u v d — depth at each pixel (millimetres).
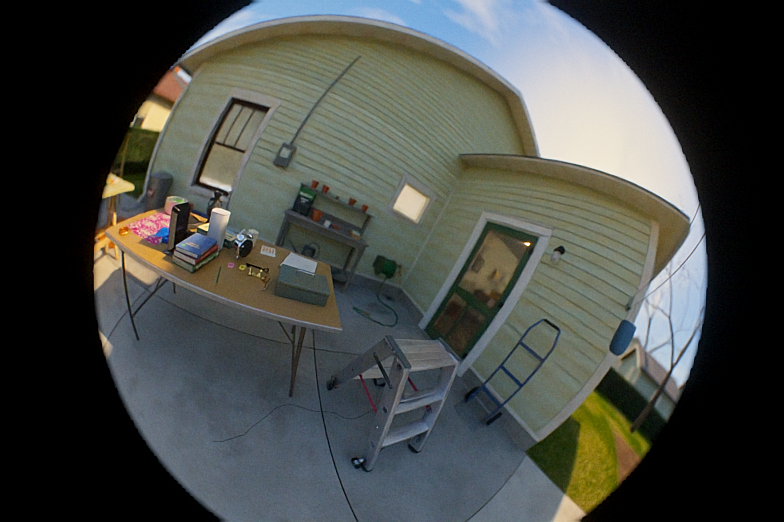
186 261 382
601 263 1039
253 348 994
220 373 642
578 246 1291
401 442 900
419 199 3161
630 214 742
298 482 370
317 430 742
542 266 1611
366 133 2225
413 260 3541
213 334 815
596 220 1120
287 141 1820
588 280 1137
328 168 2256
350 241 2377
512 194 2150
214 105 888
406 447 869
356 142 2238
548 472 594
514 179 2165
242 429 460
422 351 847
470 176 2982
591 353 912
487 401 1568
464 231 2755
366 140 2278
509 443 1061
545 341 1354
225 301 463
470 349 2051
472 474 705
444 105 2398
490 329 1912
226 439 338
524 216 1926
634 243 712
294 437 619
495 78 2059
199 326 757
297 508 214
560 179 1540
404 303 3422
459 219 2915
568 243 1395
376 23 886
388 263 3024
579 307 1162
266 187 1970
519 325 1647
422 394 831
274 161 1807
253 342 1038
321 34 950
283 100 1468
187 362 491
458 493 534
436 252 3149
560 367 1125
